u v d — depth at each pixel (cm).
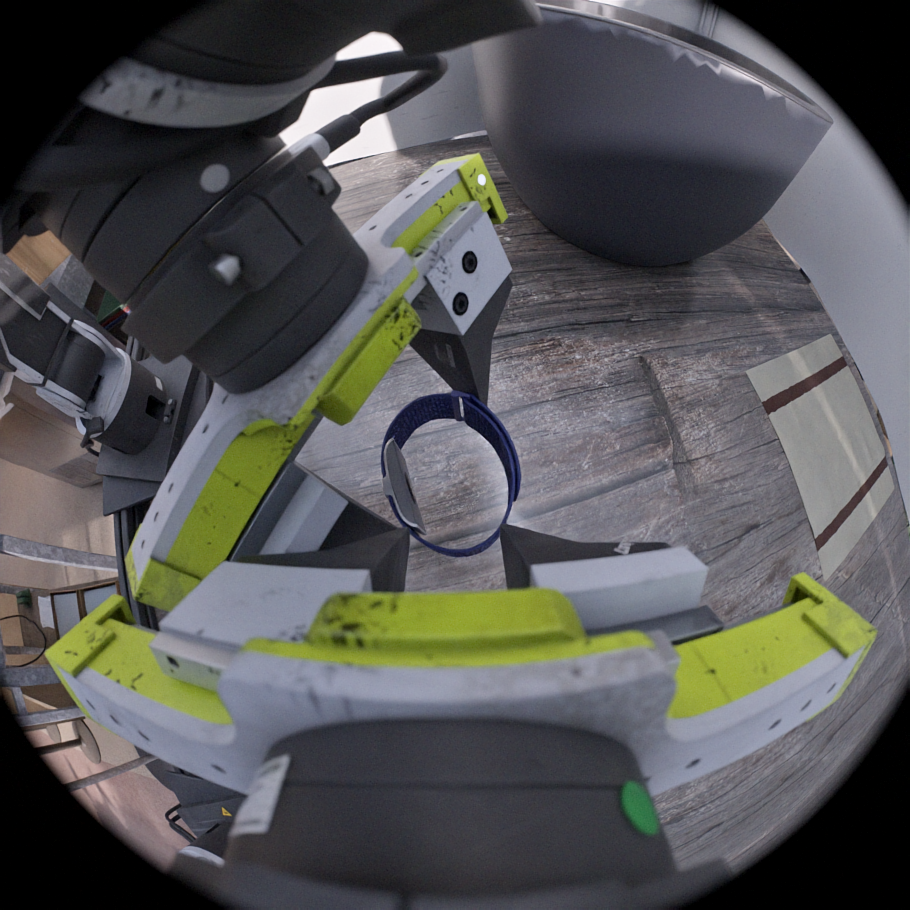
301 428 10.5
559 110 20.6
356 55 31.2
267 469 10.0
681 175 20.7
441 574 30.7
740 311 37.3
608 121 19.1
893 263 19.8
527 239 41.4
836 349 35.2
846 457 30.4
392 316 8.9
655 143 18.9
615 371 35.4
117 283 5.1
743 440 32.4
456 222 10.9
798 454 31.2
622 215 28.2
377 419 35.2
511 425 34.3
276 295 6.9
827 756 17.8
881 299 24.8
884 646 21.0
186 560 8.5
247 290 6.1
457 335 13.0
